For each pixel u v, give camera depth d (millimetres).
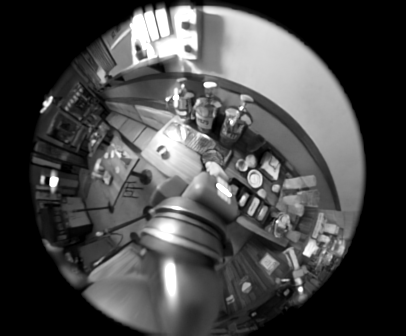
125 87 473
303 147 203
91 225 1064
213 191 54
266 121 278
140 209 1249
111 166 642
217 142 421
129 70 179
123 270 88
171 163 420
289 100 125
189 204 51
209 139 428
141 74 294
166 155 431
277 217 266
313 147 151
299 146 221
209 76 228
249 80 166
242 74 158
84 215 992
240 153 418
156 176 1361
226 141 389
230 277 620
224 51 96
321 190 191
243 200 335
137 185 1342
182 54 134
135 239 1079
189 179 400
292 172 349
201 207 51
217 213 53
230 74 182
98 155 1597
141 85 416
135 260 148
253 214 327
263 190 338
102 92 689
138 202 1276
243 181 387
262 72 108
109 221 1186
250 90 200
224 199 55
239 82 197
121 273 76
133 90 506
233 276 605
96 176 552
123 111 956
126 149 669
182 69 231
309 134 141
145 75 300
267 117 258
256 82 157
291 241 373
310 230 243
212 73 211
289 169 357
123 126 1126
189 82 303
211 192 53
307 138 158
